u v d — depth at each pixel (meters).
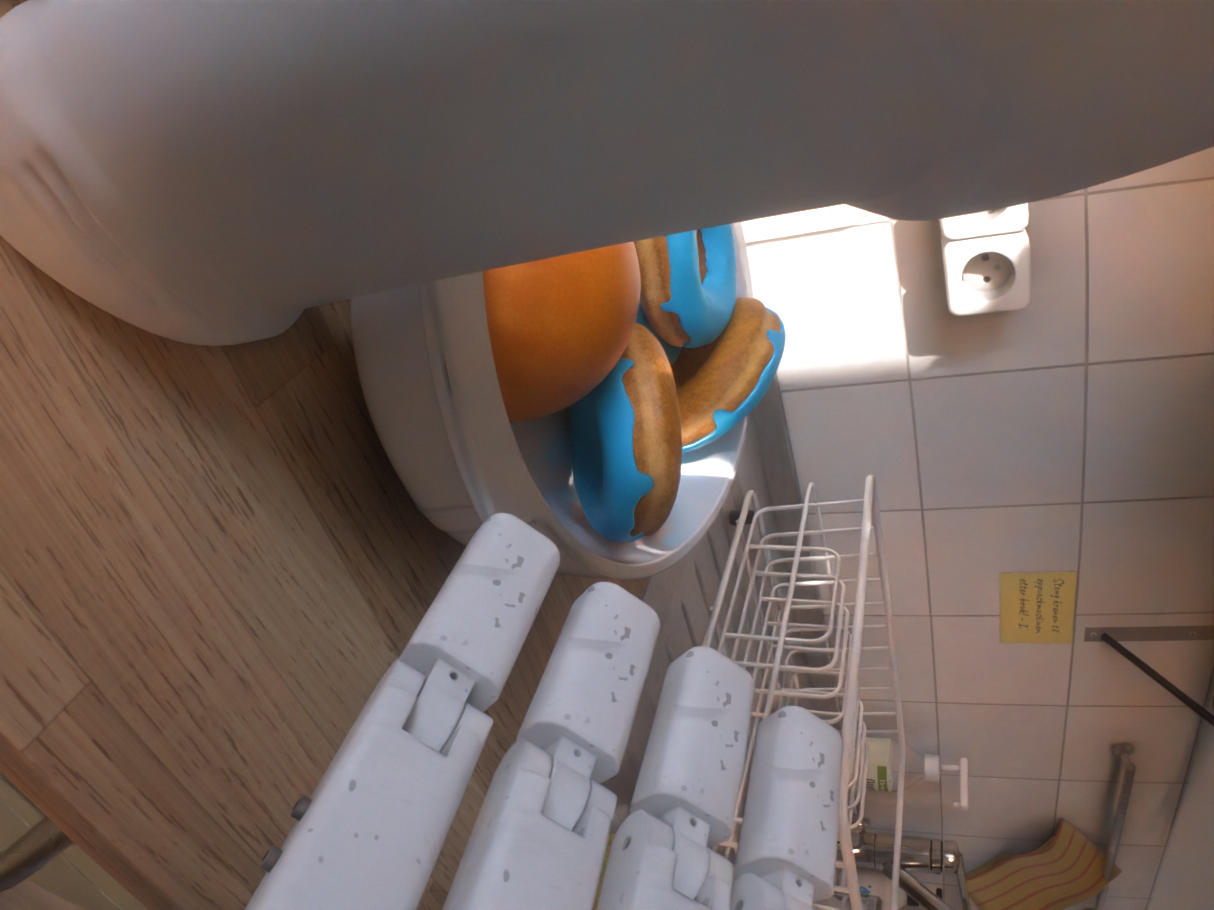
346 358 0.248
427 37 0.097
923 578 0.797
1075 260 0.575
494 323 0.232
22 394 0.154
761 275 0.672
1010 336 0.627
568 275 0.235
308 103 0.109
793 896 0.105
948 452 0.706
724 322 0.385
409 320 0.215
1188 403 0.602
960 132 0.100
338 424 0.243
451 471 0.226
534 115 0.106
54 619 0.156
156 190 0.130
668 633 0.517
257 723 0.204
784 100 0.099
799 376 0.715
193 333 0.178
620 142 0.109
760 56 0.092
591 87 0.100
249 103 0.111
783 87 0.096
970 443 0.694
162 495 0.184
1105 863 0.902
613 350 0.262
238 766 0.197
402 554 0.266
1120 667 0.775
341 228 0.136
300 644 0.221
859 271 0.641
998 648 0.816
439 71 0.101
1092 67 0.084
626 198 0.122
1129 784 0.806
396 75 0.103
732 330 0.393
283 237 0.140
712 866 0.100
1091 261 0.571
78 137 0.124
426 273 0.153
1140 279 0.564
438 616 0.102
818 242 0.639
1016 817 0.965
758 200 0.121
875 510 0.632
